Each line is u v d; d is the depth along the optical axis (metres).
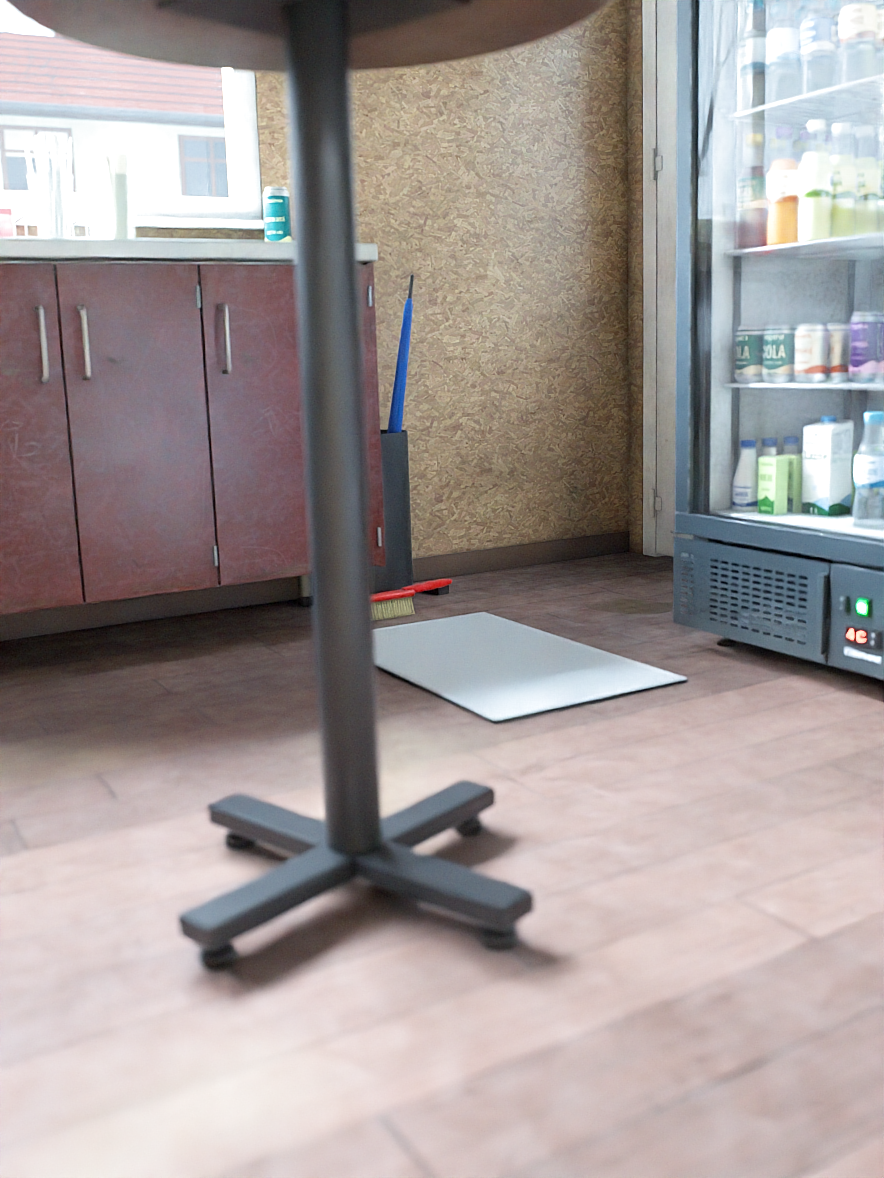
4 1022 1.127
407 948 1.253
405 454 2.998
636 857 1.462
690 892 1.361
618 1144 0.926
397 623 2.801
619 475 3.633
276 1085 1.018
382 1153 0.925
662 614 2.806
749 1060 1.031
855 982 1.152
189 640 2.694
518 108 3.243
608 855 1.470
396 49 1.417
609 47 3.366
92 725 2.073
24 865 1.491
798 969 1.181
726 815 1.583
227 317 2.410
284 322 2.516
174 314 2.391
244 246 2.418
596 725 1.987
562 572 3.386
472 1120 0.963
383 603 2.885
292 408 2.557
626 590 3.102
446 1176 0.896
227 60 1.440
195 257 2.370
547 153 3.315
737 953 1.218
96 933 1.305
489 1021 1.109
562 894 1.368
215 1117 0.976
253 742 1.955
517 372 3.380
